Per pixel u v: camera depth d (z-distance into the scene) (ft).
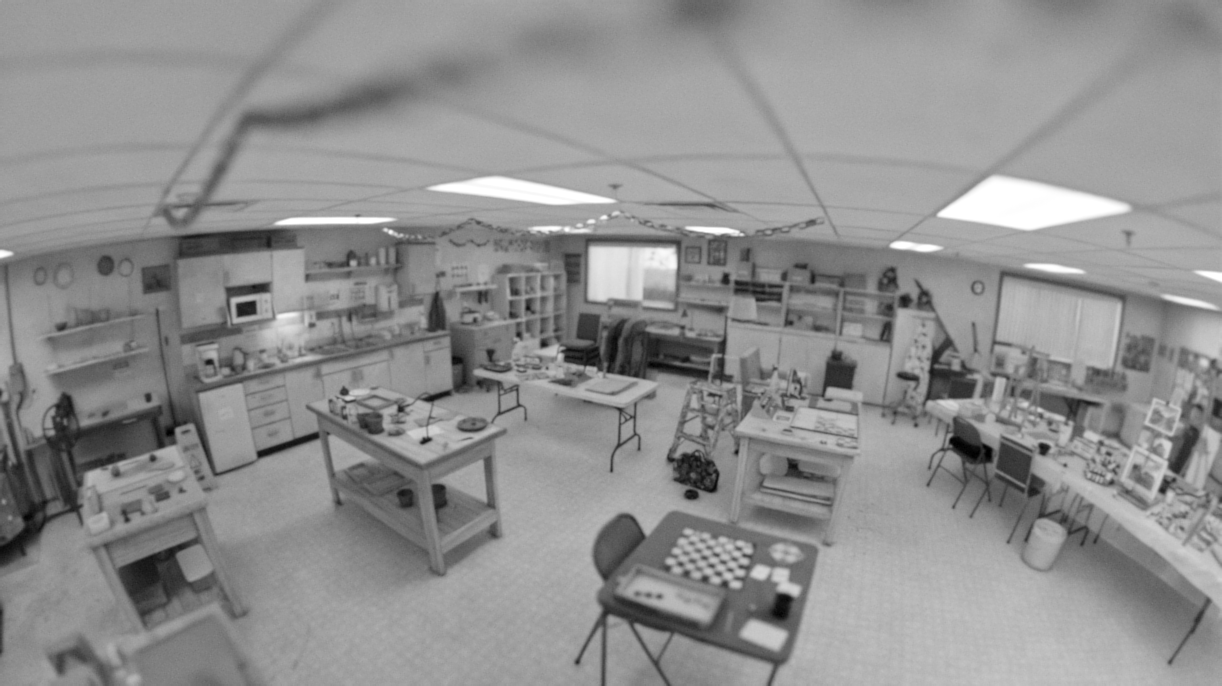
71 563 4.672
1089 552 7.283
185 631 2.715
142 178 2.907
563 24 0.750
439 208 10.484
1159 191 1.738
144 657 2.124
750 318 15.302
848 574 8.666
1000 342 17.340
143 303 9.148
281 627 6.060
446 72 0.925
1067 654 4.672
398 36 1.688
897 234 11.011
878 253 19.873
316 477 11.719
